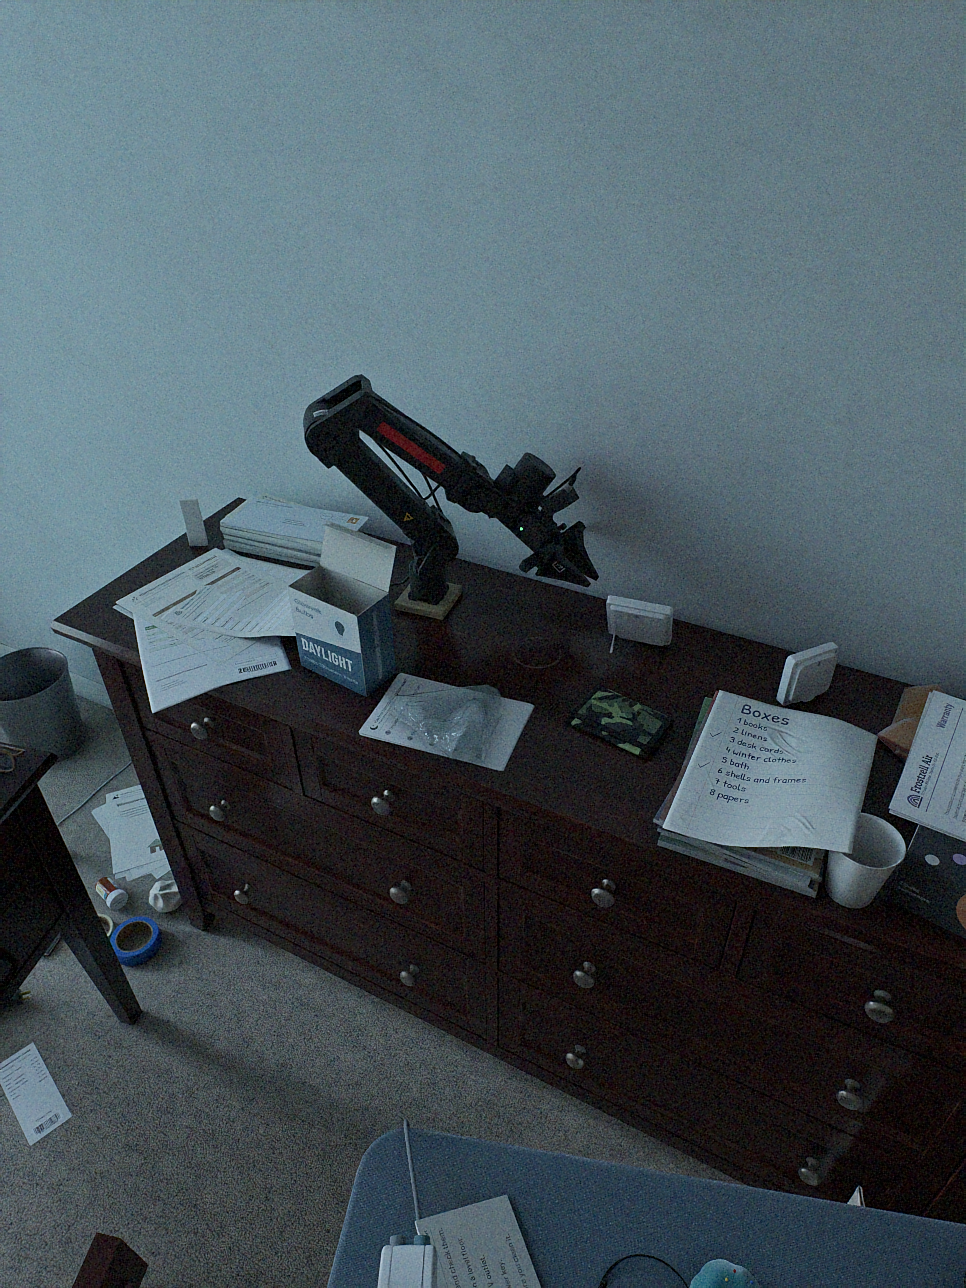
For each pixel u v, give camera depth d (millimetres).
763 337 1184
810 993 1164
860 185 1038
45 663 2471
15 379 1992
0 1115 1711
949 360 1096
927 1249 855
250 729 1472
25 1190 1607
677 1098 1483
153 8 1335
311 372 1581
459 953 1538
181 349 1699
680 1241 863
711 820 1079
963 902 972
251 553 1650
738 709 1238
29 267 1771
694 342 1231
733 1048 1328
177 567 1616
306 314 1516
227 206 1469
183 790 1707
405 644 1429
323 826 1521
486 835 1306
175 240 1560
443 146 1244
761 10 991
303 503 1776
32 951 1513
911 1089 1188
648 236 1182
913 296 1076
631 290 1232
